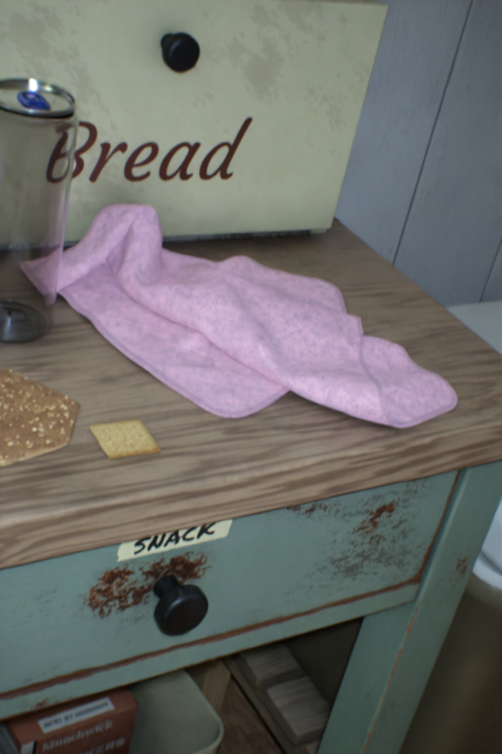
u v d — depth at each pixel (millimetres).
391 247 1449
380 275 948
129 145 837
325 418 751
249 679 1343
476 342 883
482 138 1424
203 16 807
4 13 739
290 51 857
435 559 883
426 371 821
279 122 888
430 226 1464
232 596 780
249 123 875
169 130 846
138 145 840
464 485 845
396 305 908
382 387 784
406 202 1419
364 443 736
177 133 850
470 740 1171
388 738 1008
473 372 843
